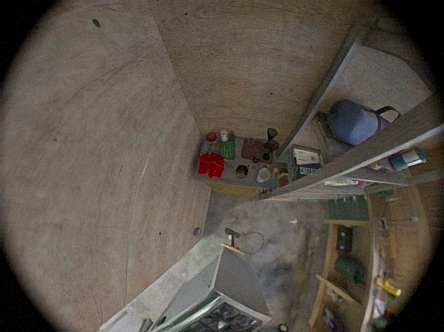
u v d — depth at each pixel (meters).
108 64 0.103
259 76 0.358
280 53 0.224
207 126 0.803
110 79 0.129
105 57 0.086
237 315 0.278
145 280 0.242
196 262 1.161
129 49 0.128
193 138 0.794
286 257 1.012
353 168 0.165
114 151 0.209
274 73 0.319
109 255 0.143
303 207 1.298
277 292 0.743
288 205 1.367
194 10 0.115
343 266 0.449
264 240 1.210
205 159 0.750
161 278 1.009
